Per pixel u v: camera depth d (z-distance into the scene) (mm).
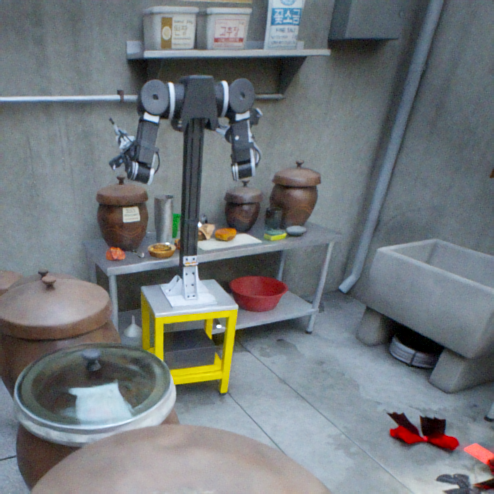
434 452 1792
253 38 2022
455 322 1959
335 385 2190
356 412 2013
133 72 1937
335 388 2169
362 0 1975
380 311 2325
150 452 559
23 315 1203
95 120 1994
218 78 2069
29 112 1891
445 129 2220
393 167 2534
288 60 2087
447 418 1965
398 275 2173
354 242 2923
